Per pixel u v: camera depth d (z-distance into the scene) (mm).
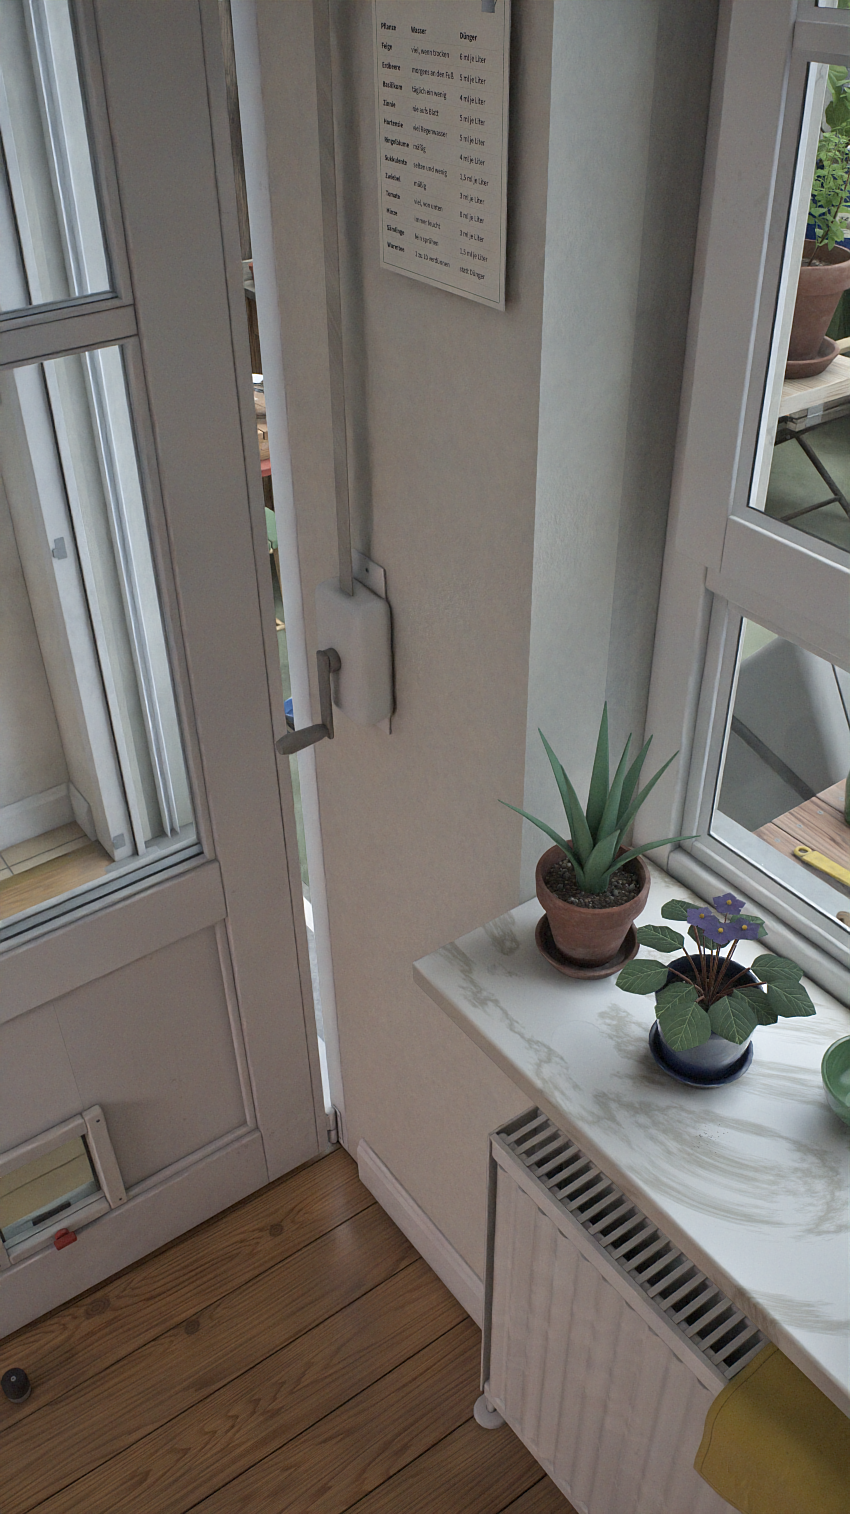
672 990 1035
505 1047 1135
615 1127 1061
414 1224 1903
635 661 1214
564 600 1107
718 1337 1100
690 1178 1018
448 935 1462
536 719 1165
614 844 1099
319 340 1215
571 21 824
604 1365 1268
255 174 1197
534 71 848
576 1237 1200
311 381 1256
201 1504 1628
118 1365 1787
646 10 856
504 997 1185
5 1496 1635
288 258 1206
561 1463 1467
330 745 1542
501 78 856
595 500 1069
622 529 1108
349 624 1273
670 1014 1005
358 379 1182
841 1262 953
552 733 1190
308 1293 1880
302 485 1354
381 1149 1944
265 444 3362
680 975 1051
